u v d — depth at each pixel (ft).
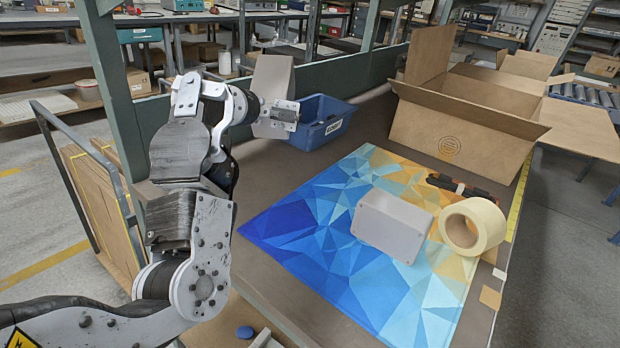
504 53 5.491
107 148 4.082
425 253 2.162
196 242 0.904
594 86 8.287
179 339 3.892
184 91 1.074
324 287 1.829
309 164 2.983
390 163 3.187
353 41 7.426
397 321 1.701
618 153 2.686
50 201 6.053
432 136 3.348
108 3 1.659
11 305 0.647
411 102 3.319
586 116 3.538
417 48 3.327
